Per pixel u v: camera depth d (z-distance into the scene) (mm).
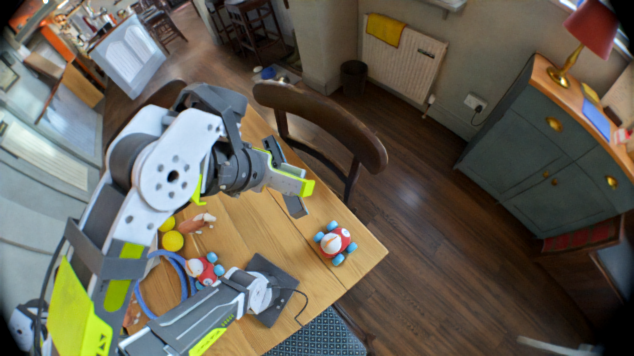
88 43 3012
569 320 604
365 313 986
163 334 166
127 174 110
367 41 1389
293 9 1230
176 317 201
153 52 2742
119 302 92
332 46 1421
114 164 116
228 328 418
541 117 572
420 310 939
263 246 510
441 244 1087
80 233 91
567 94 452
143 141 120
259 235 525
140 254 110
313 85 1814
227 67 2339
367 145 467
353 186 689
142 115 145
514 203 952
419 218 1185
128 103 2536
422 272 1036
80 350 56
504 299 843
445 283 979
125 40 2125
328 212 529
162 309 450
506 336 733
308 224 521
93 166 1822
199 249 526
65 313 67
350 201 833
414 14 1024
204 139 154
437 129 1465
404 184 1304
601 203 431
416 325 904
